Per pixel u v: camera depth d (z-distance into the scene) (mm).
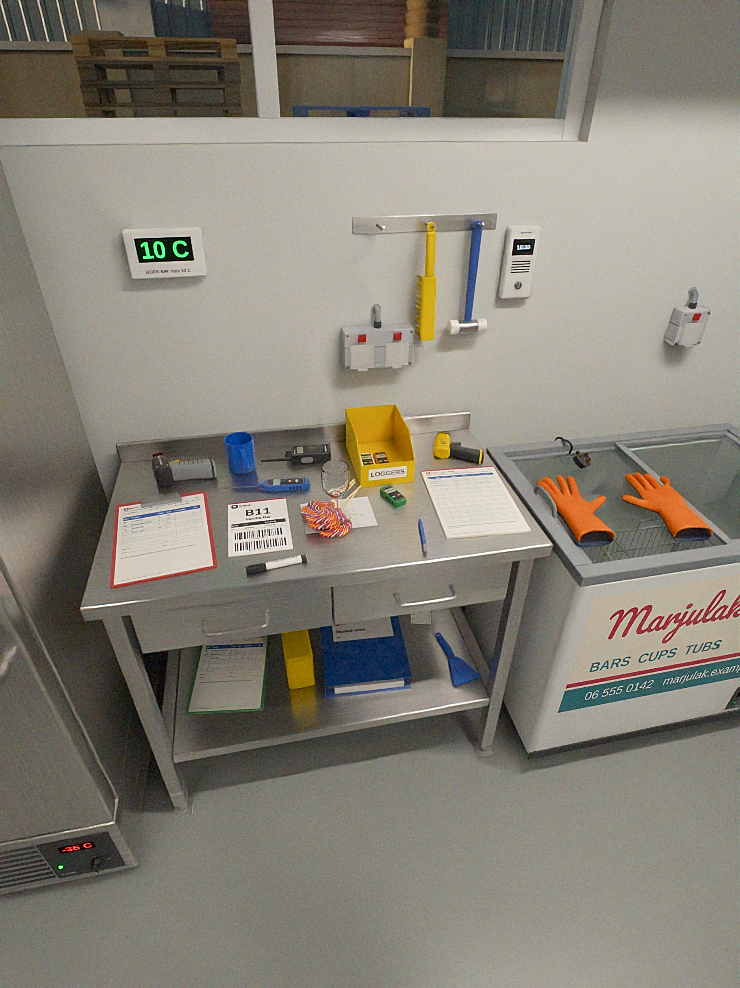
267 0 1207
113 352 1509
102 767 1382
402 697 1725
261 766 1855
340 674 1723
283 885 1574
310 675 1723
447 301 1617
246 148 1312
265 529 1389
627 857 1636
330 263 1494
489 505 1471
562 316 1716
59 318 1435
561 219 1551
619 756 1890
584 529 1445
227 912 1520
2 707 1118
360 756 1886
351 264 1506
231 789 1793
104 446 1652
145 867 1608
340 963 1431
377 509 1465
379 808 1748
